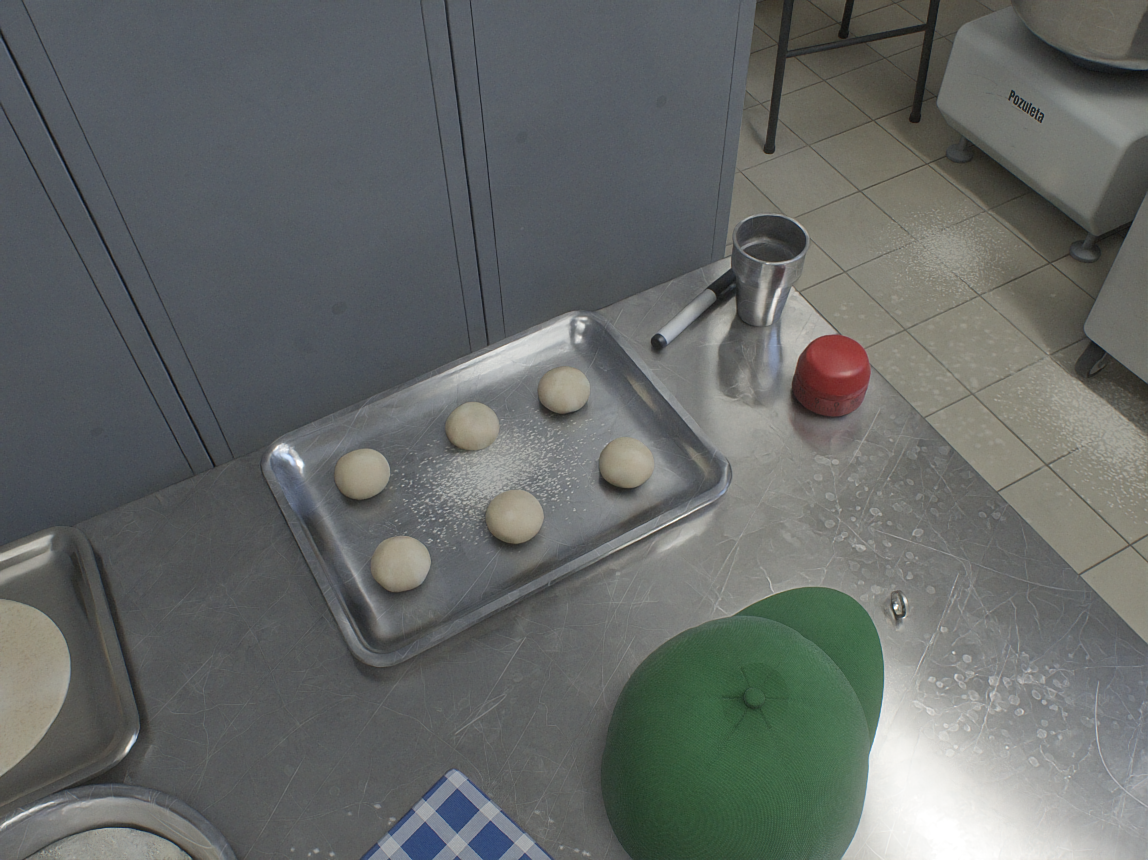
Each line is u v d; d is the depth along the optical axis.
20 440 0.884
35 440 0.892
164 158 0.769
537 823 0.748
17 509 0.936
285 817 0.755
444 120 0.868
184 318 0.879
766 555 0.880
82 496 0.963
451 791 0.748
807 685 0.690
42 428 0.887
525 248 1.020
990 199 2.400
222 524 0.913
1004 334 2.140
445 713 0.801
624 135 0.980
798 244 1.001
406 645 0.814
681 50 0.941
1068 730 0.780
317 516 0.909
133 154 0.756
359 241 0.913
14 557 0.882
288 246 0.880
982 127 2.264
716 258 1.182
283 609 0.860
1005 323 2.159
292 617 0.855
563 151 0.956
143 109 0.736
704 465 0.924
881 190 2.429
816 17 2.890
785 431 0.961
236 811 0.758
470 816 0.739
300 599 0.865
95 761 0.767
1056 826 0.738
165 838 0.733
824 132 2.570
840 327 2.164
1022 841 0.732
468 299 1.031
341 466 0.913
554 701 0.805
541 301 1.086
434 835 0.736
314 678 0.821
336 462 0.948
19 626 0.850
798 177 2.466
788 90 2.682
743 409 0.979
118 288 0.827
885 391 0.988
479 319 1.059
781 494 0.918
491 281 1.029
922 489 0.918
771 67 2.747
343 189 0.867
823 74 2.722
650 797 0.696
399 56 0.806
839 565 0.873
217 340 0.913
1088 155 2.047
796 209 2.395
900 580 0.862
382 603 0.857
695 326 1.046
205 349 0.913
